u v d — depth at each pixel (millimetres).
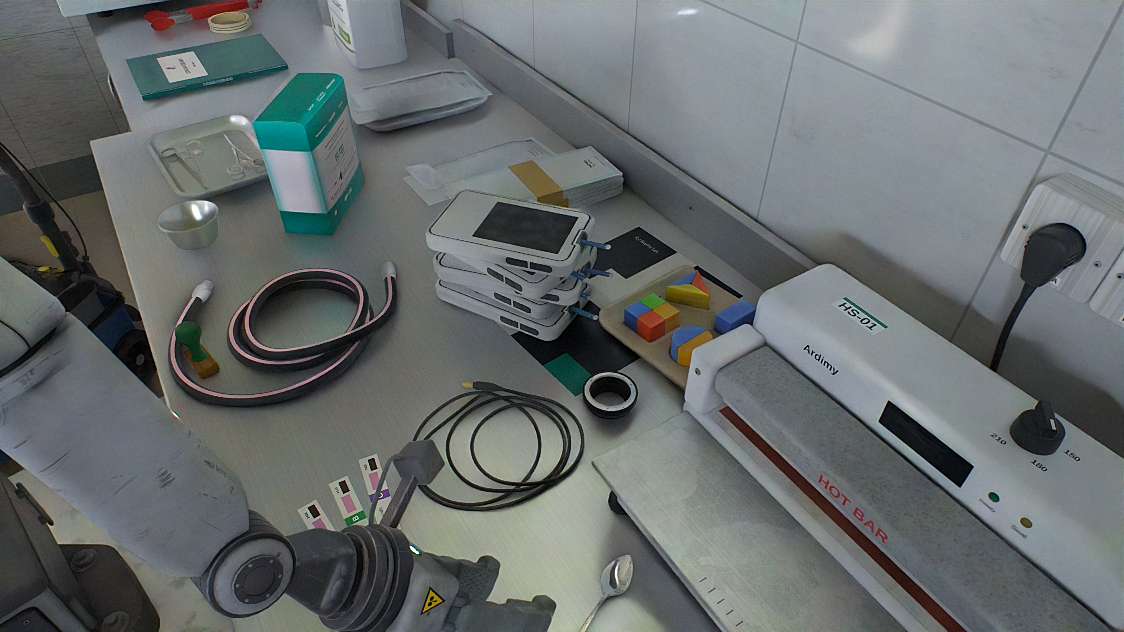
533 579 668
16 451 311
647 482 666
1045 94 617
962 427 565
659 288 967
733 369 668
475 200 913
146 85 1479
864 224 831
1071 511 508
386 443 785
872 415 618
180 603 769
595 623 637
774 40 847
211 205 1063
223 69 1542
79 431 325
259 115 968
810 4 787
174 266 1016
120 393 334
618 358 885
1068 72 596
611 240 1071
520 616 501
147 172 1206
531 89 1340
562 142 1296
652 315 891
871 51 744
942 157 719
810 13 791
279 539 399
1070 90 600
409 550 461
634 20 1054
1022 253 644
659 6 997
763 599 582
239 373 861
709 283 978
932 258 770
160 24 1727
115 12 1829
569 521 714
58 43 2449
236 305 954
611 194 1158
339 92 1054
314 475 752
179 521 361
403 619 442
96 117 2637
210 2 1891
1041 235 601
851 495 571
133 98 1461
